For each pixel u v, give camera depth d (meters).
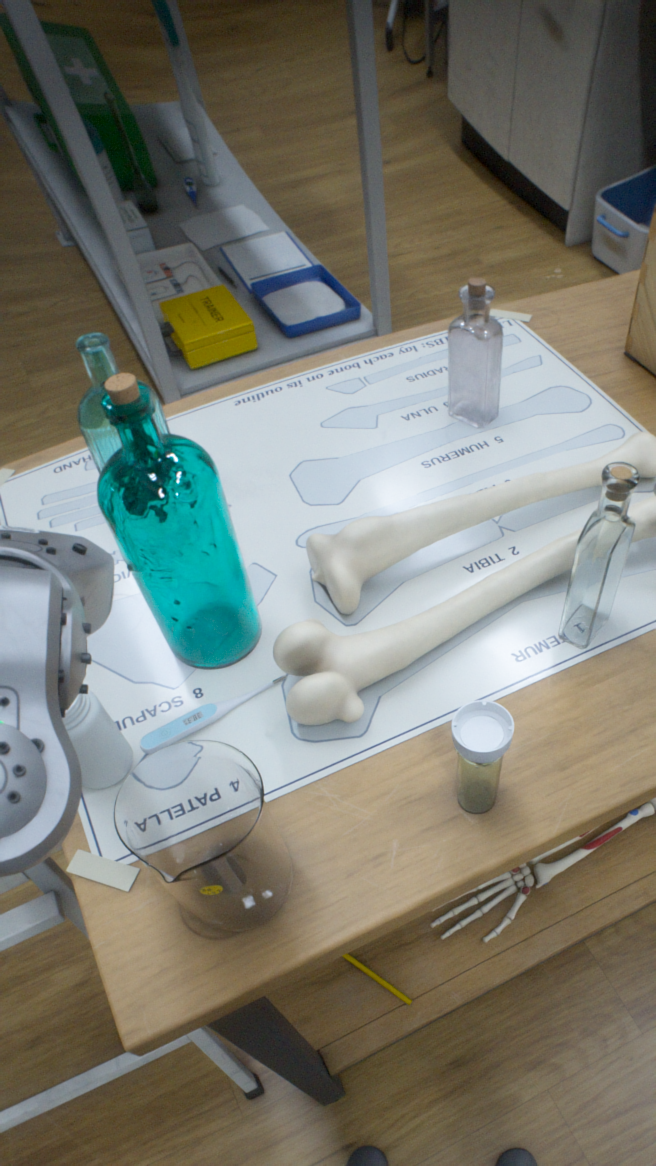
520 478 0.634
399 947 1.078
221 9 3.288
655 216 0.682
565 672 0.590
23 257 2.522
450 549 0.657
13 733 0.213
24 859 0.216
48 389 2.166
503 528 0.668
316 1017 1.032
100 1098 1.187
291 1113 1.175
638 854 1.143
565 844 1.110
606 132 2.331
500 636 0.608
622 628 0.610
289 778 0.546
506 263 2.480
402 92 3.108
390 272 2.458
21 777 0.210
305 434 0.740
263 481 0.706
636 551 0.652
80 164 1.366
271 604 0.629
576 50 2.247
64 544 0.300
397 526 0.599
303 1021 1.029
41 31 1.296
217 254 2.115
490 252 2.523
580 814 0.529
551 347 0.814
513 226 2.620
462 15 2.662
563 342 0.821
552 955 1.082
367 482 0.702
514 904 1.077
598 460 0.664
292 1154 1.146
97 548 0.320
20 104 2.400
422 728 0.565
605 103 2.282
